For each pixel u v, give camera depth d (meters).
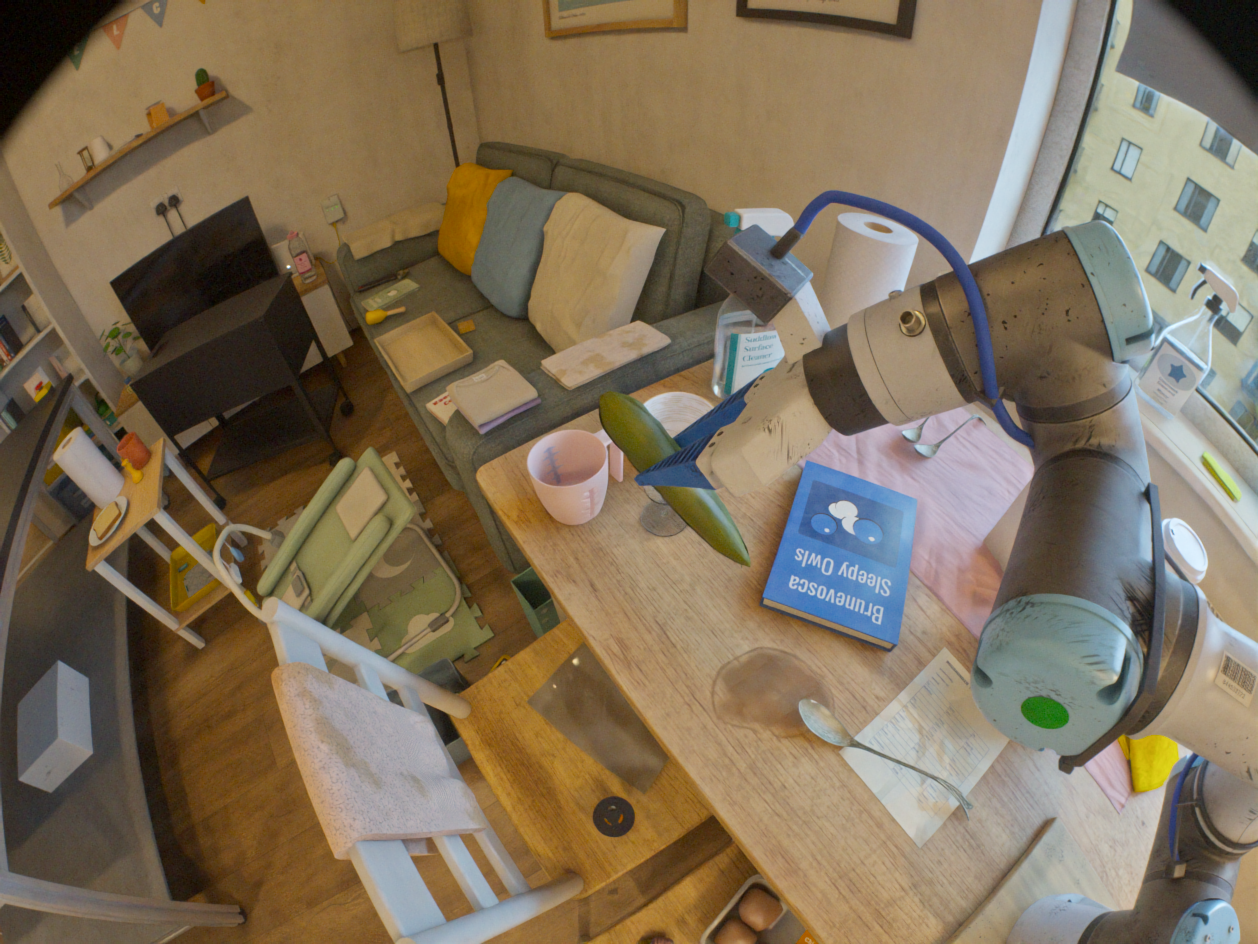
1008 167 0.528
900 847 0.394
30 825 0.694
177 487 1.715
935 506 0.597
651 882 1.013
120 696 0.961
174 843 0.967
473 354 1.285
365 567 1.088
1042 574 0.138
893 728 0.454
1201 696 0.100
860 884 0.380
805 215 0.194
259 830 1.026
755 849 0.403
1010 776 0.418
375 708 0.451
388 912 0.281
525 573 1.123
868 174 0.734
